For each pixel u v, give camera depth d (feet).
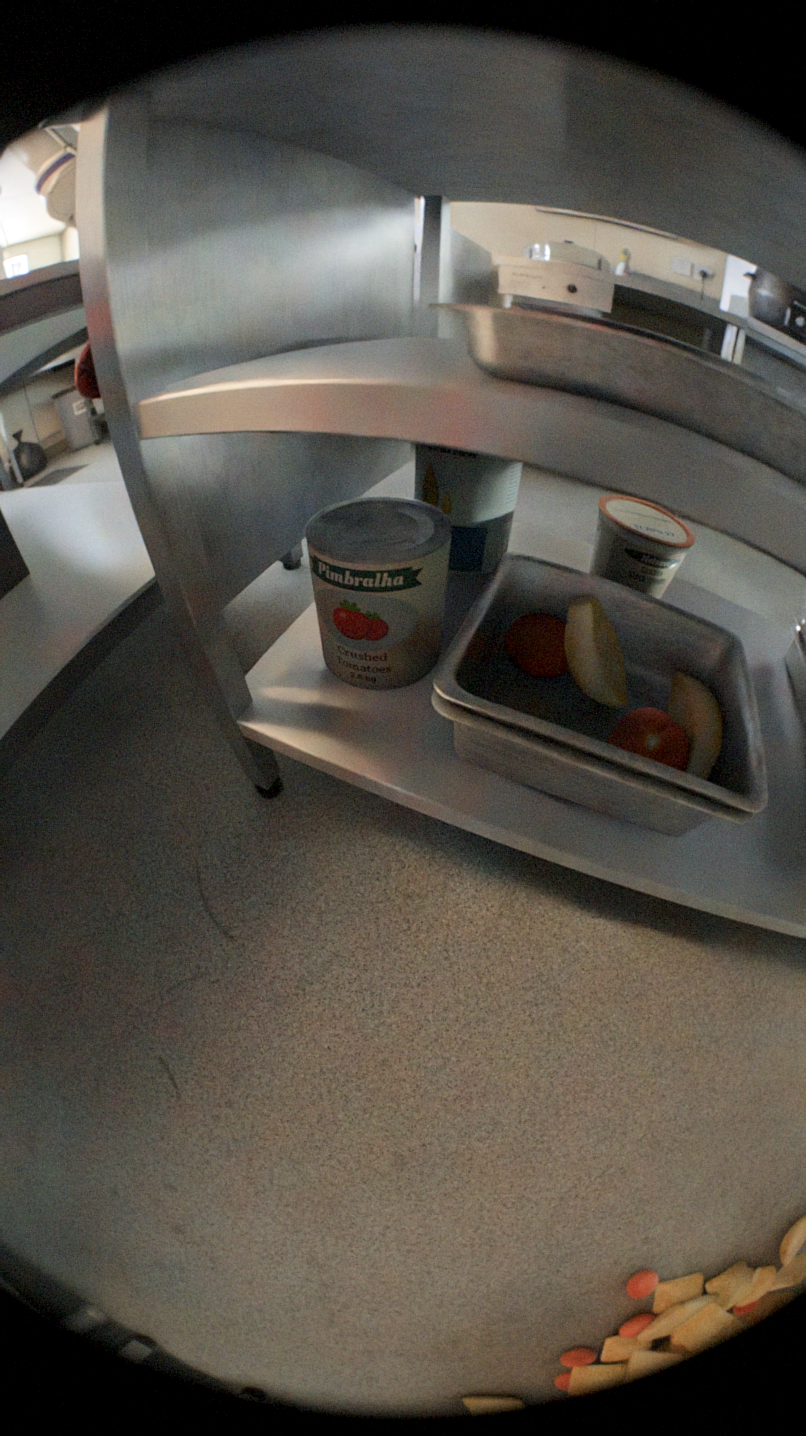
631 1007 1.475
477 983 1.598
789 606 3.570
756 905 1.123
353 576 1.307
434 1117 1.228
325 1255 0.747
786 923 1.066
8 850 1.791
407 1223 0.888
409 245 1.322
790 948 1.508
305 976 1.603
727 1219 0.582
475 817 1.382
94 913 1.665
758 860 1.230
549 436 0.498
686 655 1.549
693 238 0.808
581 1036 1.419
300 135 0.403
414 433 0.574
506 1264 0.702
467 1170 1.061
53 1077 1.080
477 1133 1.174
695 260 2.563
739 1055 1.215
